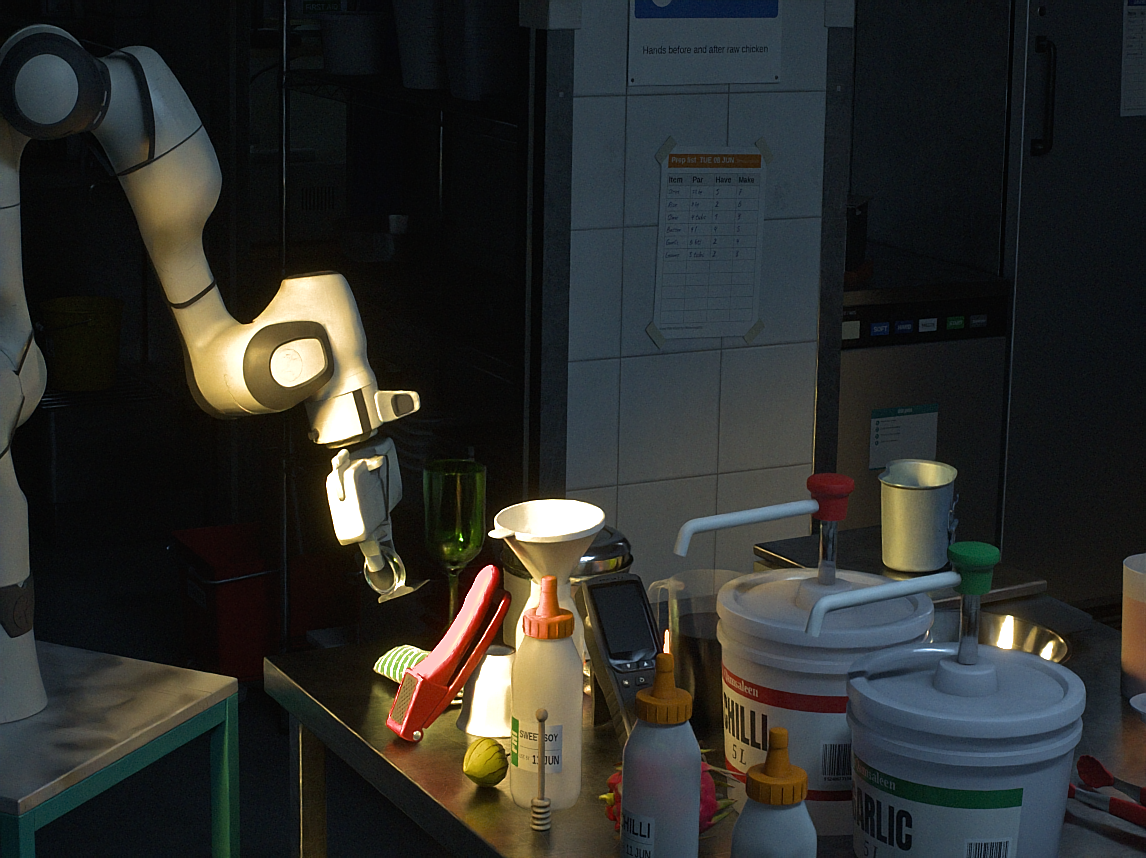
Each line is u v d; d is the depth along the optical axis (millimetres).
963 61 5752
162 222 2668
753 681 2346
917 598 2405
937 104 5859
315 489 5092
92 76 2564
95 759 2601
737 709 2373
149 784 5064
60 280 7176
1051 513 5829
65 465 6693
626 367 4076
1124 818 2385
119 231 7236
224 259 6744
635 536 4146
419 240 4950
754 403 4212
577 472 4068
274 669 2816
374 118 5589
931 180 5906
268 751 5275
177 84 2659
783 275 4193
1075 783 2501
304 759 2845
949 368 5600
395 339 5655
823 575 2387
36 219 7106
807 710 2320
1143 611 2725
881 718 2103
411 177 5506
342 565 5545
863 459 5529
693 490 4185
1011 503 5763
